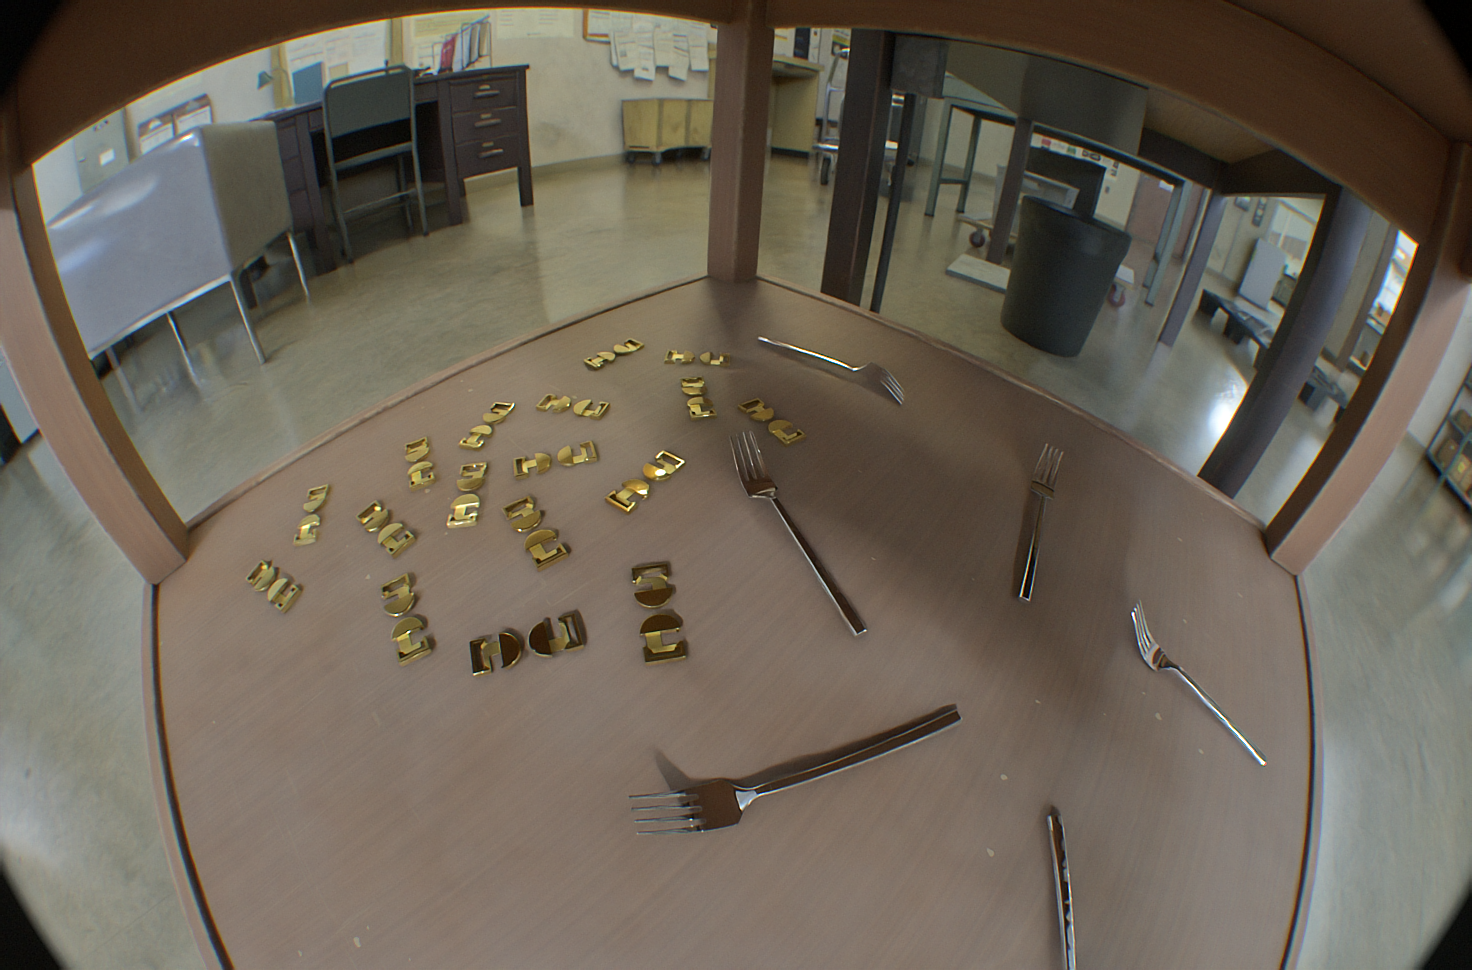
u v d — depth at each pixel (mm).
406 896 161
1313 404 1313
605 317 656
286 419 761
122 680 290
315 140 1698
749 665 295
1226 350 1624
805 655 302
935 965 158
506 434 451
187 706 191
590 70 2844
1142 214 4821
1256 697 248
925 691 283
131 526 219
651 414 485
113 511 198
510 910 170
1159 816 198
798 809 228
